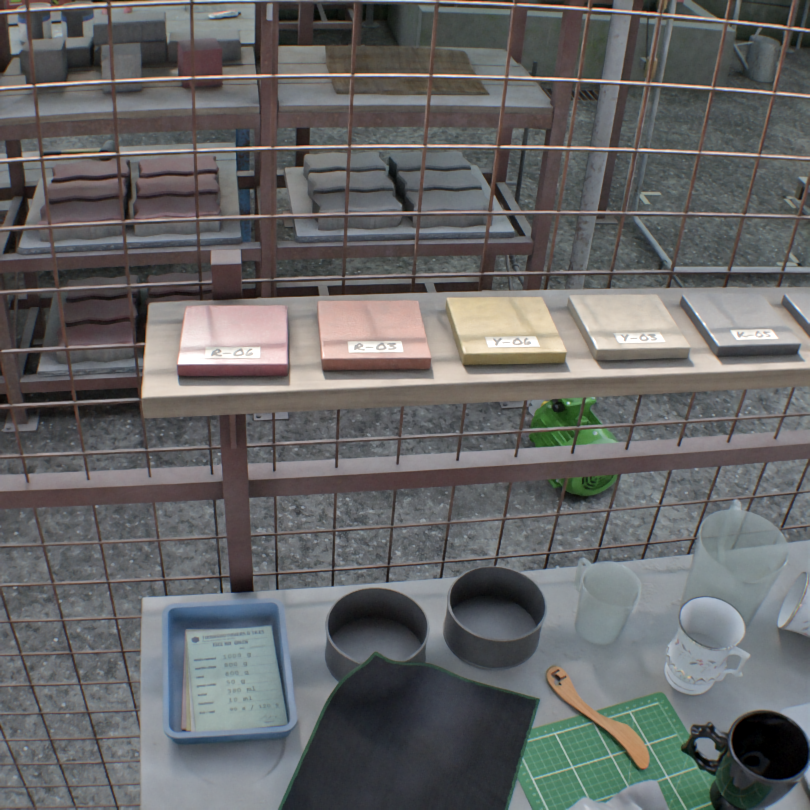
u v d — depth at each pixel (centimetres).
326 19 570.6
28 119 225.6
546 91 536.5
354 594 120.1
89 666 215.2
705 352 97.8
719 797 102.6
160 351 91.9
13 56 297.4
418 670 114.5
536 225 268.0
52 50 236.1
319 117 238.8
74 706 206.0
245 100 236.8
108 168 275.6
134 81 87.8
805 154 498.3
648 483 278.4
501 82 258.9
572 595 129.2
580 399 268.8
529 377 92.3
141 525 252.5
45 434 278.3
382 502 265.9
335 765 106.1
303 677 116.0
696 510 270.4
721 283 374.9
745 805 97.5
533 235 271.2
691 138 498.0
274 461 118.9
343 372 91.1
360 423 292.0
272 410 89.3
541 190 261.8
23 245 249.8
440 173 283.9
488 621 124.4
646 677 118.6
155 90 240.5
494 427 294.5
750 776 94.3
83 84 87.0
